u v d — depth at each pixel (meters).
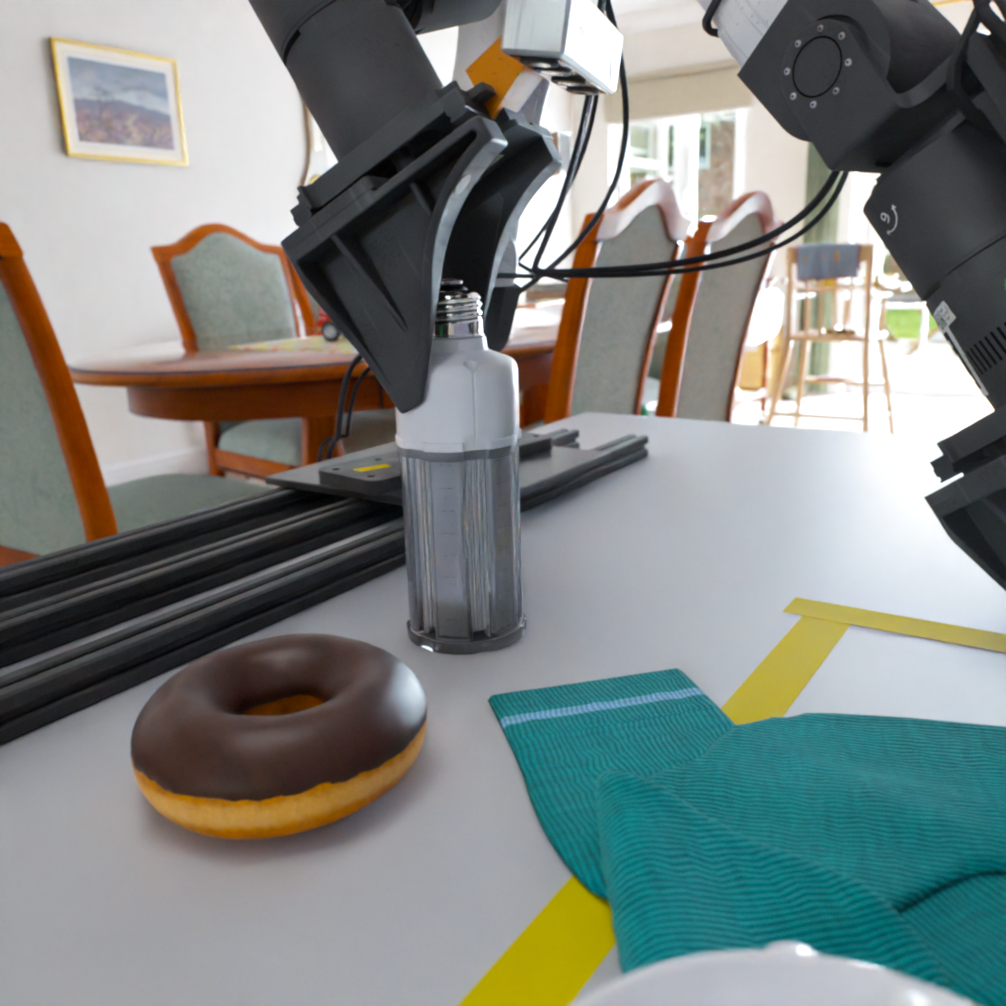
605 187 6.546
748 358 5.789
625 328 1.777
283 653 0.347
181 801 0.281
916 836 0.273
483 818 0.300
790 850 0.269
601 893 0.258
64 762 0.343
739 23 0.403
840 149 0.370
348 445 2.401
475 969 0.236
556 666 0.410
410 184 0.354
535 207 6.314
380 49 0.370
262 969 0.238
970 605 0.464
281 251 2.803
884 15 0.354
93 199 3.632
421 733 0.317
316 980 0.234
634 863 0.248
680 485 0.728
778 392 4.041
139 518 1.581
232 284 2.618
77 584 0.532
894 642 0.423
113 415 3.820
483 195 0.426
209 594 0.517
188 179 3.984
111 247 3.721
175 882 0.273
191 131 3.967
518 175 0.418
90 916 0.260
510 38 0.329
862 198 5.734
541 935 0.246
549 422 1.660
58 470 1.428
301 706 0.344
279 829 0.282
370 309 0.386
